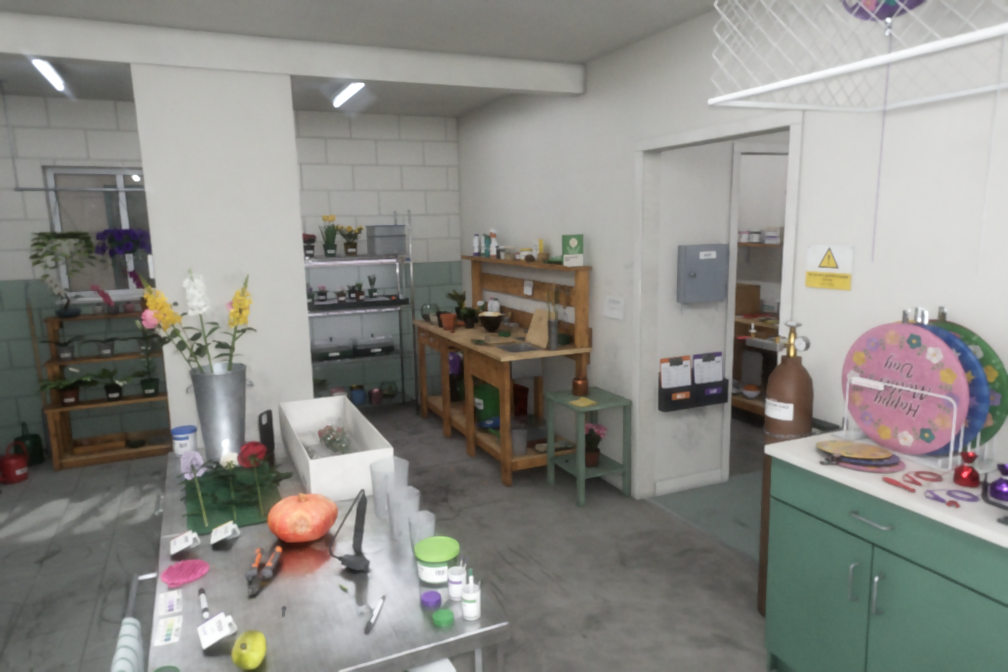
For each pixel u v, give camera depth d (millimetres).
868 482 2144
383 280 6395
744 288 5827
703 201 4110
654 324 4098
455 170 6523
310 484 2094
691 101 3498
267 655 1382
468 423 5048
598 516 4023
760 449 5117
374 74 3838
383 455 2167
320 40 3691
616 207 4184
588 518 3999
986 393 2153
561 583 3297
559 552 3601
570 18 3382
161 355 5351
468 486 4518
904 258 2538
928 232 2451
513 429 4989
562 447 4637
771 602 2579
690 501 4211
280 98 3679
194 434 2588
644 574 3366
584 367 4600
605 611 3058
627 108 3997
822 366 2907
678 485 4344
